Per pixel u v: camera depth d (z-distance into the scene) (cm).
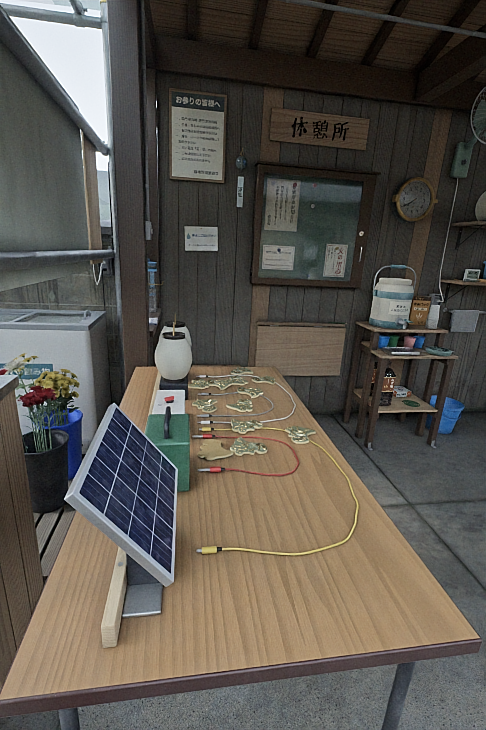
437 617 55.9
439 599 58.9
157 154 216.3
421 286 265.4
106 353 239.9
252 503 79.0
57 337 194.4
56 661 47.3
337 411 302.1
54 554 146.1
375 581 61.5
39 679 45.2
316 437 109.2
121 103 134.3
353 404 287.5
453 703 107.8
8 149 103.3
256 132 219.0
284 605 56.5
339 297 258.6
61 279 240.9
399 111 227.2
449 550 165.7
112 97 133.4
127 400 127.9
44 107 129.5
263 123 218.1
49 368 198.7
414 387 291.0
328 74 211.8
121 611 53.2
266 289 249.1
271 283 240.9
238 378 153.5
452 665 118.0
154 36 193.4
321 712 104.0
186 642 50.4
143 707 102.9
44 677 45.5
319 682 111.3
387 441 260.8
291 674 48.9
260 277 238.7
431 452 249.0
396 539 71.0
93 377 206.4
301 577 61.5
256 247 232.3
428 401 263.2
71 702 44.4
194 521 72.9
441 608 57.4
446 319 276.6
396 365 282.4
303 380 274.5
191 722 100.2
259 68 205.9
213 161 219.3
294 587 59.6
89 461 49.7
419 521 182.4
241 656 49.0
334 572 62.9
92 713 101.0
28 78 116.3
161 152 214.8
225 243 235.9
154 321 189.8
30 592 119.7
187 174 219.3
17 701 43.1
